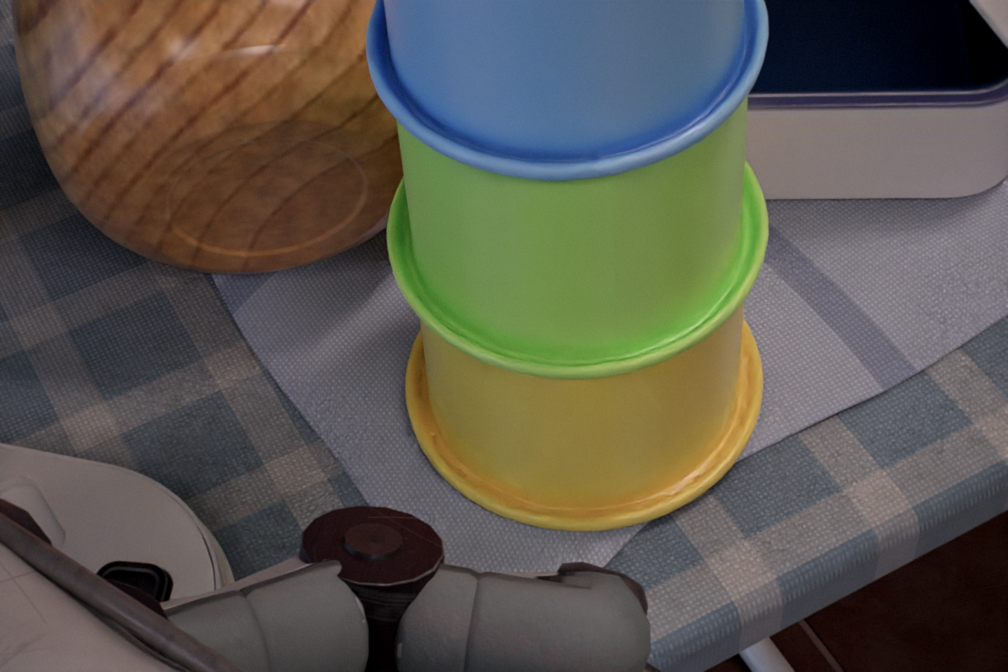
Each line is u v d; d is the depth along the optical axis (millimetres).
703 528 492
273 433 520
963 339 528
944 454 504
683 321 443
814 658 1442
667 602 478
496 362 439
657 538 491
